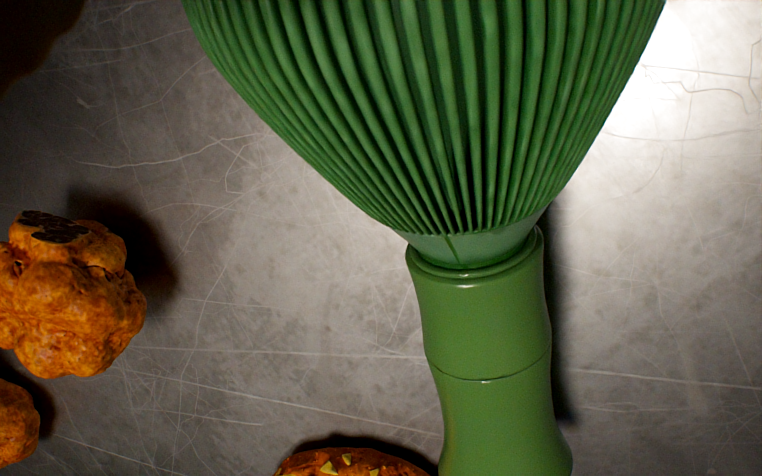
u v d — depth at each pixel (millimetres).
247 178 171
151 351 202
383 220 114
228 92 164
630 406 160
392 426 184
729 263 142
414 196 102
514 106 87
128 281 177
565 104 90
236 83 97
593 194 146
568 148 100
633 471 166
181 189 178
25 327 171
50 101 182
